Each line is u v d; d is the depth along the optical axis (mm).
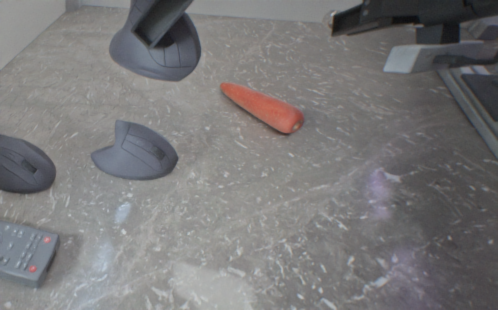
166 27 275
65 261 386
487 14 336
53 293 360
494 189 431
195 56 304
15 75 692
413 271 359
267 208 426
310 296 345
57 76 681
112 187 462
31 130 560
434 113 543
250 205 430
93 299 353
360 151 490
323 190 442
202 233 404
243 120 554
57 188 466
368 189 440
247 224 410
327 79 629
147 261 381
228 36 777
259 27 803
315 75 641
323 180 454
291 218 413
